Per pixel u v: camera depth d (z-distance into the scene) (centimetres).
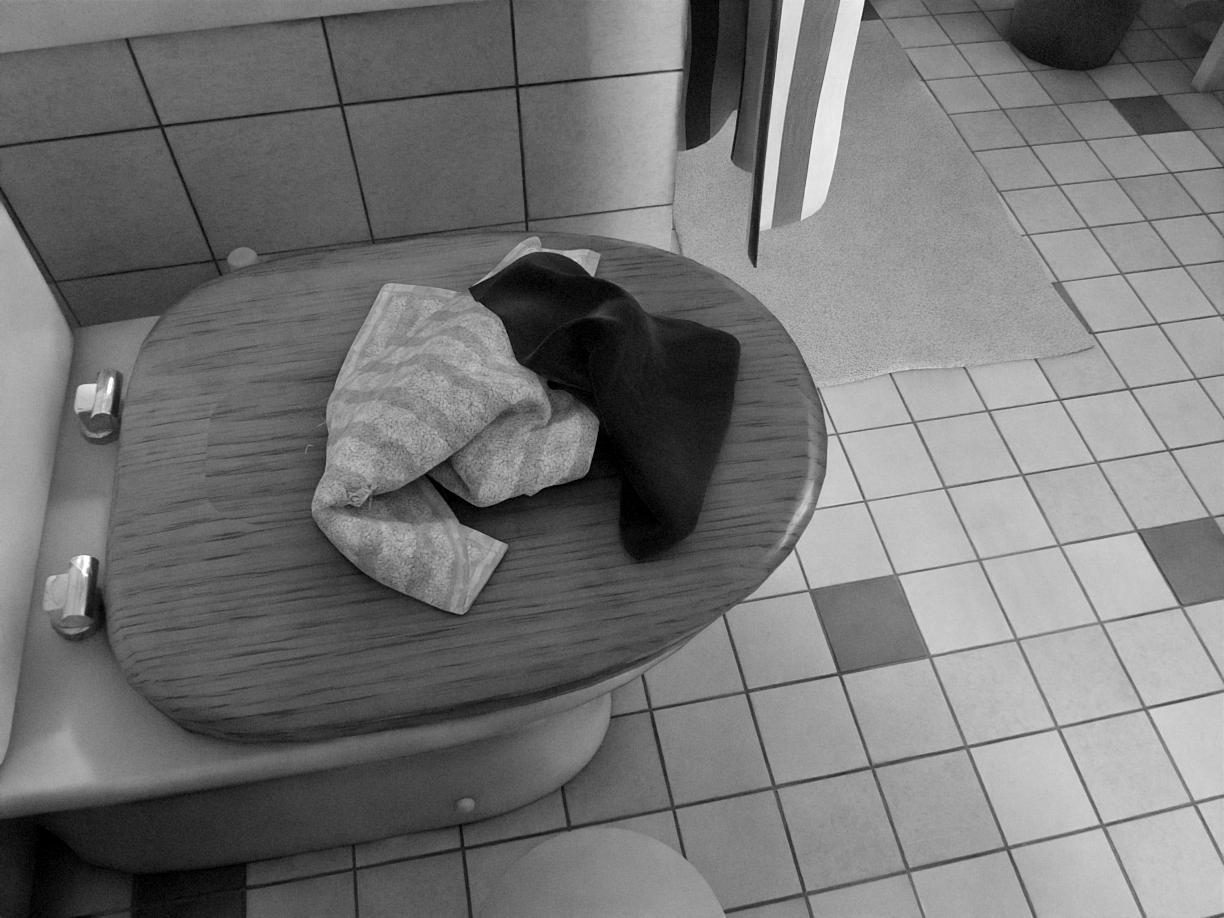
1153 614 105.4
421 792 84.8
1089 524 112.2
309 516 57.9
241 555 56.3
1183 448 119.2
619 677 58.8
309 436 61.5
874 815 92.3
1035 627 104.3
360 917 86.3
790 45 79.8
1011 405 122.7
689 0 81.0
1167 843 90.8
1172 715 98.5
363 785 80.8
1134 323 131.6
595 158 91.9
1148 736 97.2
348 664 52.7
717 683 100.1
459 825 91.4
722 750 96.0
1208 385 125.2
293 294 69.1
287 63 78.3
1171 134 157.7
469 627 54.0
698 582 56.0
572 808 92.4
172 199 86.2
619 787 93.7
